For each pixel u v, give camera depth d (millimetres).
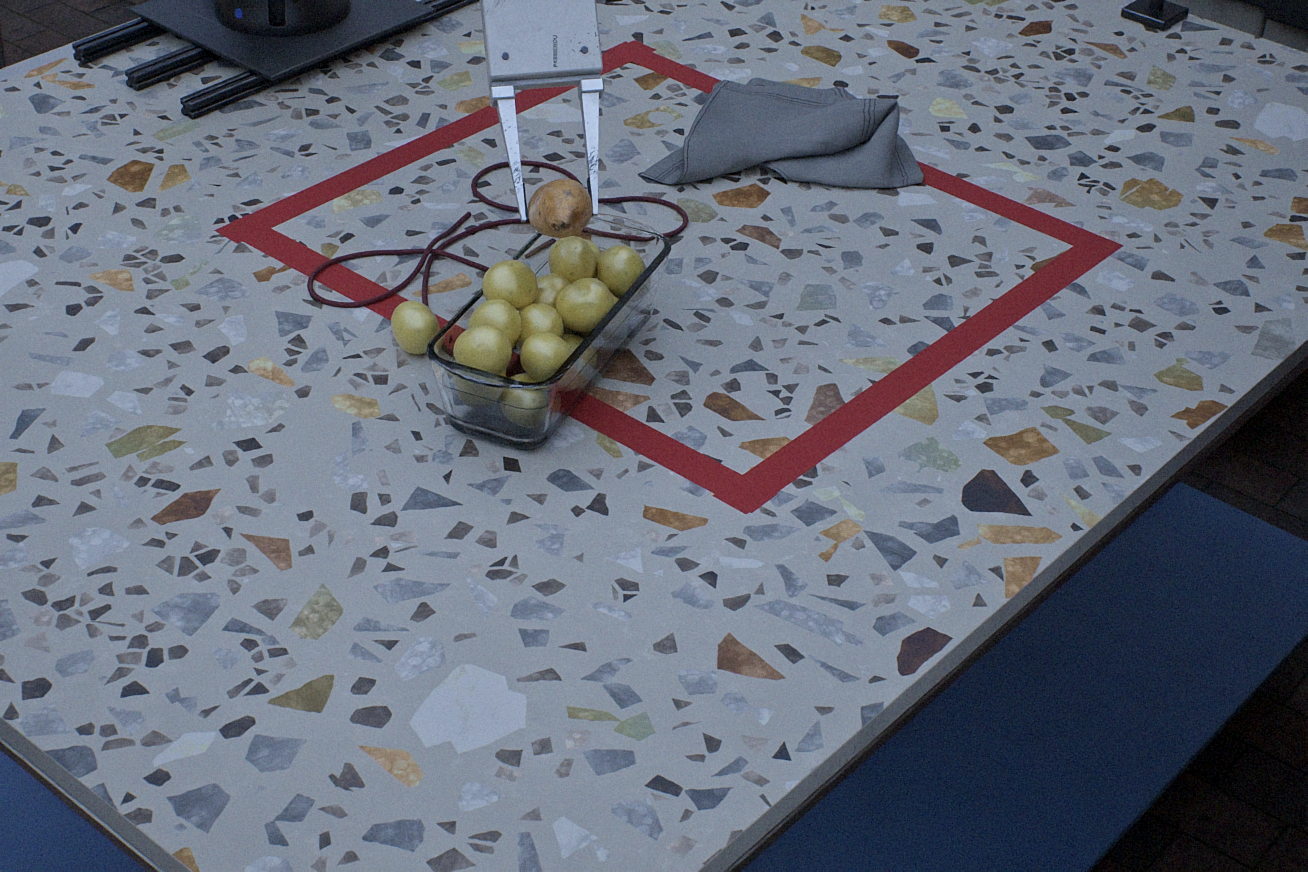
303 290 1976
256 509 1699
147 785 1442
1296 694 2846
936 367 1901
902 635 1596
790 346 1923
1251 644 2580
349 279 1994
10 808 2291
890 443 1802
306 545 1663
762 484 1748
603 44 2440
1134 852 2598
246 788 1443
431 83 2343
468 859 1396
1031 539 1698
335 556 1653
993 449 1800
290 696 1520
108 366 1861
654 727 1505
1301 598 2656
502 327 1777
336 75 2352
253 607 1599
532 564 1652
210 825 1414
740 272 2028
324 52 2339
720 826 1428
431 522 1692
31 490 1710
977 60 2436
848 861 2265
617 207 2125
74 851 2243
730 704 1527
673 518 1706
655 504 1721
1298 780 2711
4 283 1970
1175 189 2193
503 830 1418
